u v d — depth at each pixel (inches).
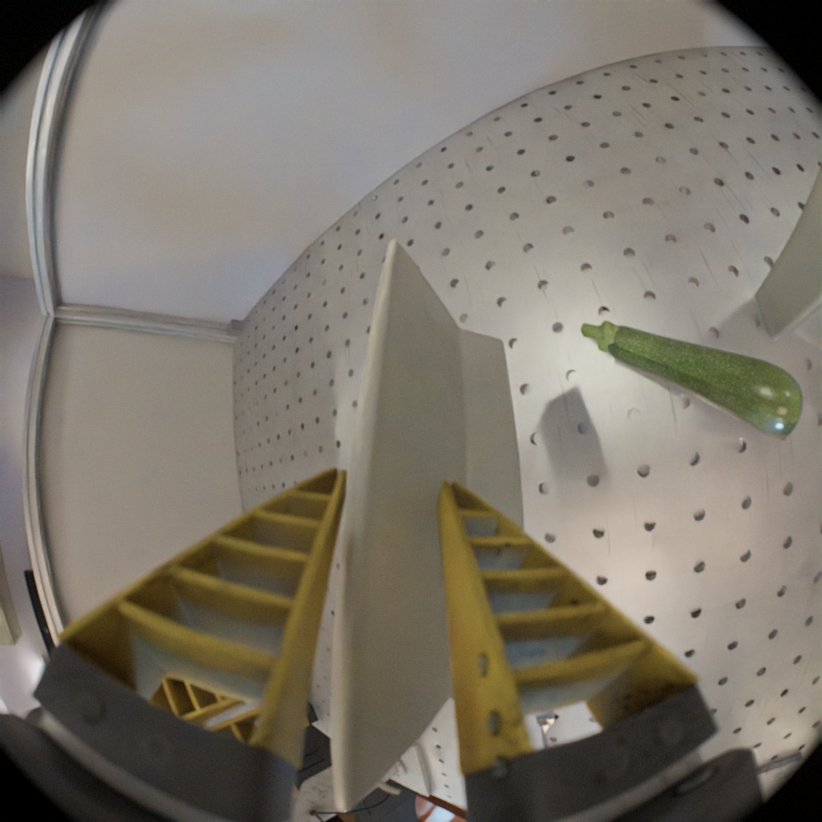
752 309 6.07
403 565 3.25
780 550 4.93
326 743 42.34
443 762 13.42
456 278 14.50
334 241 21.37
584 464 10.68
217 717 2.94
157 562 22.43
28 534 11.73
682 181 6.99
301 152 14.28
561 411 11.34
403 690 2.65
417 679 2.90
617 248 9.52
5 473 27.00
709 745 3.81
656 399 8.94
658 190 7.85
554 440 11.50
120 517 20.76
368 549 2.84
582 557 10.41
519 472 5.71
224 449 31.20
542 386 11.86
